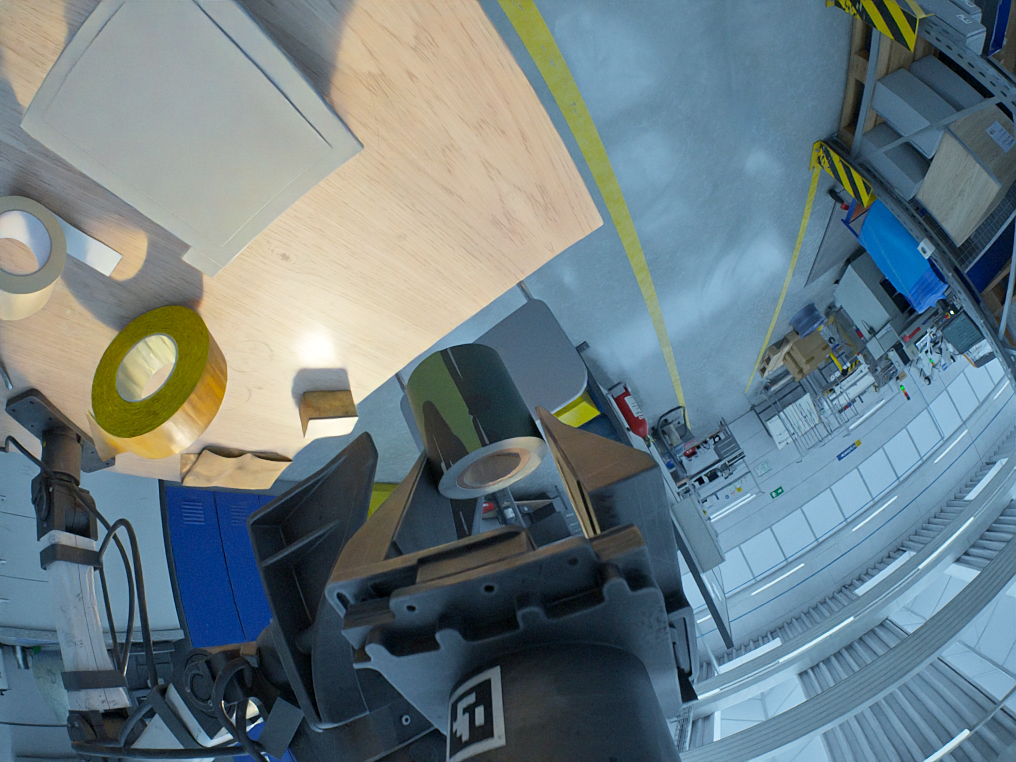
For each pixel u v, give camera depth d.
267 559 0.148
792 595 8.526
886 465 8.074
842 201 1.910
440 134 0.289
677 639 0.113
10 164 0.095
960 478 6.621
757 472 9.856
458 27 0.212
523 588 0.087
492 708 0.071
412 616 0.087
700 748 4.124
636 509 0.104
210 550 1.601
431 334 0.519
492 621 0.089
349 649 0.137
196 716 0.163
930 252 1.164
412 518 0.129
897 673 2.720
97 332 0.258
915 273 1.489
